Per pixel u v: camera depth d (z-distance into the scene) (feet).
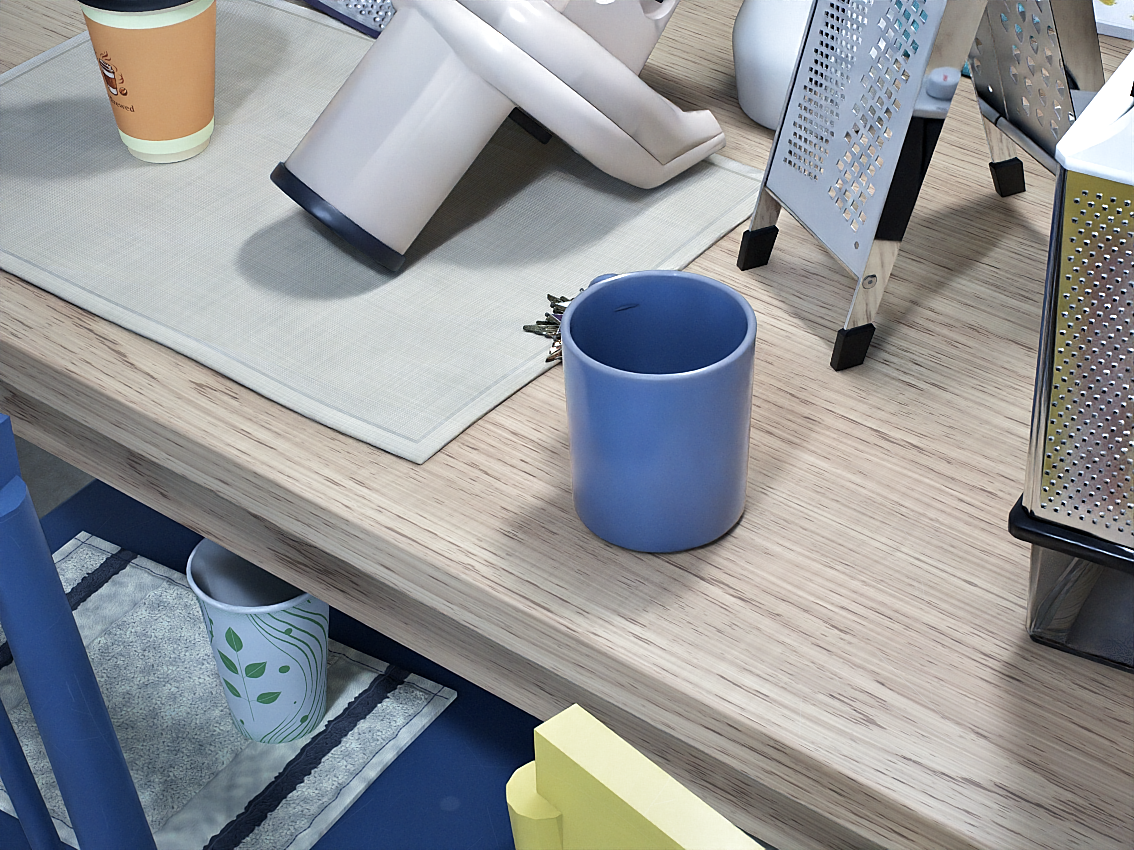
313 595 4.079
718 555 3.575
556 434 3.813
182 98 4.383
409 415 3.843
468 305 4.088
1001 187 4.311
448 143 4.066
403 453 3.767
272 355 3.979
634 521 3.536
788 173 4.027
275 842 4.469
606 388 3.412
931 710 3.310
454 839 4.483
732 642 3.426
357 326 4.045
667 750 3.666
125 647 4.896
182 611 4.978
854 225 4.266
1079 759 3.231
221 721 4.722
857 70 3.843
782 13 4.394
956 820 3.150
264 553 4.113
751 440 3.790
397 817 4.530
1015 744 3.256
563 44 3.993
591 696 3.722
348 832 4.503
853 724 3.292
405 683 4.794
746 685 3.357
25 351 4.031
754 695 3.341
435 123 4.046
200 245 4.251
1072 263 3.028
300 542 4.027
